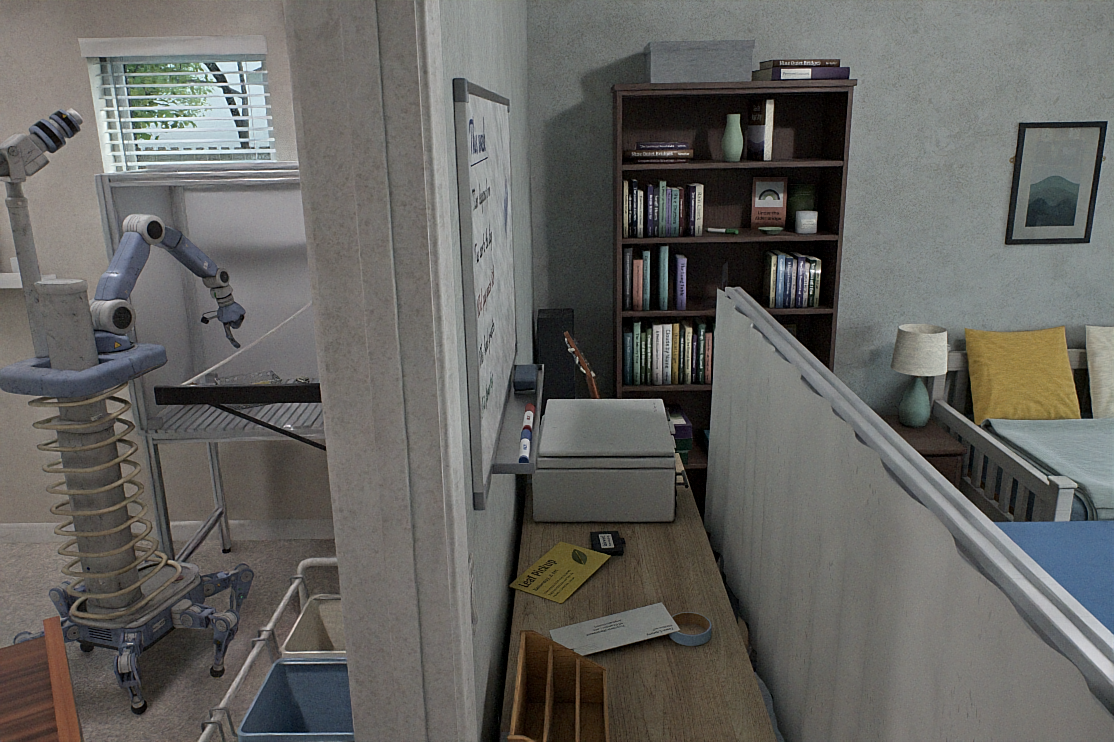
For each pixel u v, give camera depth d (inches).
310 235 35.10
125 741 102.61
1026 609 29.80
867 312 141.62
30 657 40.37
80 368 100.35
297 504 151.42
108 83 135.95
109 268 107.06
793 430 58.57
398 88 33.39
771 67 121.69
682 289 129.09
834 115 126.91
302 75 33.27
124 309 105.99
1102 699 25.88
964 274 139.84
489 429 54.79
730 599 93.75
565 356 130.56
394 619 39.23
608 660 64.12
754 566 69.82
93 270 140.31
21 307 142.04
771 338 67.00
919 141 134.21
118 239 111.52
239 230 134.99
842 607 47.30
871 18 129.40
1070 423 131.72
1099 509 107.13
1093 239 138.21
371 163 33.74
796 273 129.03
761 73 123.44
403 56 33.07
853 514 45.32
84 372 98.35
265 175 110.01
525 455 55.86
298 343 140.24
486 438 52.75
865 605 45.27
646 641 66.39
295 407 127.14
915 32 129.91
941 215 137.29
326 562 79.25
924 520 36.76
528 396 70.15
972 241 138.39
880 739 42.11
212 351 140.03
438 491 37.98
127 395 146.10
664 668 63.06
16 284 137.00
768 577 64.68
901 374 144.47
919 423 135.72
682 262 127.98
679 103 131.82
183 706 108.68
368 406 36.92
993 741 30.36
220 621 109.79
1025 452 122.35
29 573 142.34
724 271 131.09
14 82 132.45
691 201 126.13
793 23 129.64
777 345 65.09
